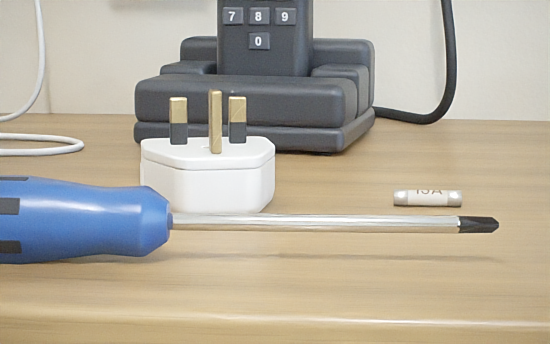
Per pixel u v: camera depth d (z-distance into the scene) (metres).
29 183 0.373
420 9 0.716
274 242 0.406
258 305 0.332
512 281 0.357
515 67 0.717
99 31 0.736
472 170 0.545
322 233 0.420
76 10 0.735
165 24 0.731
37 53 0.742
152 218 0.370
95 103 0.744
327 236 0.415
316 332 0.325
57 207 0.369
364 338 0.324
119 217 0.369
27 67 0.744
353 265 0.376
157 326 0.329
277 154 0.588
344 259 0.383
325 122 0.577
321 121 0.577
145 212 0.370
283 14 0.617
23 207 0.368
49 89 0.745
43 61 0.690
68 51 0.740
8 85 0.747
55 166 0.552
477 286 0.352
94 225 0.369
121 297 0.339
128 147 0.608
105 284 0.353
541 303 0.334
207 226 0.376
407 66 0.722
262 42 0.622
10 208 0.368
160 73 0.633
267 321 0.326
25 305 0.333
